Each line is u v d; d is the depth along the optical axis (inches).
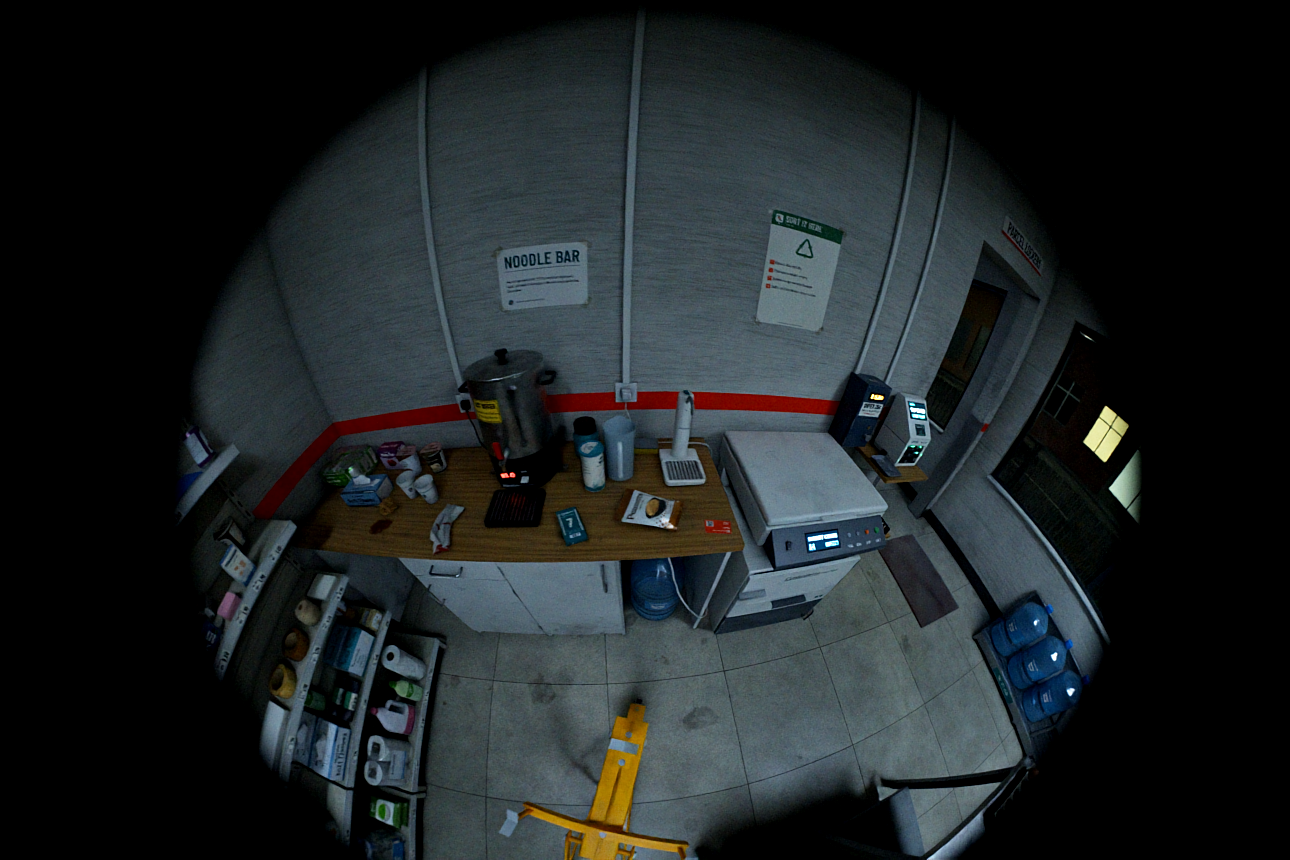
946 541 75.15
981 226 22.90
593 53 11.88
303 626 21.24
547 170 22.06
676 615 61.45
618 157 22.17
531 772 34.47
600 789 23.84
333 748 16.38
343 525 30.81
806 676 50.05
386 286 26.30
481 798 28.66
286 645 17.44
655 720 44.38
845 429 48.27
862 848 14.31
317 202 13.96
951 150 15.02
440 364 36.13
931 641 51.62
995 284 43.50
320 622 22.68
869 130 17.28
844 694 45.95
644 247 30.40
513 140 18.51
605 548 33.46
